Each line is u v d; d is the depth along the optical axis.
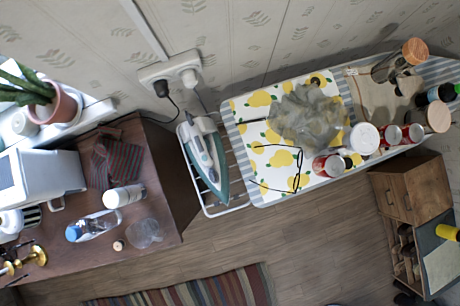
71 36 0.338
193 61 0.546
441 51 0.971
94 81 0.512
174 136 1.312
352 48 0.910
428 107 0.645
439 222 1.169
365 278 1.602
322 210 1.621
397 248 1.499
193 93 0.863
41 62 0.360
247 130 0.775
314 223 1.618
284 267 1.608
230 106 0.781
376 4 0.567
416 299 1.553
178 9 0.389
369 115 0.779
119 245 0.731
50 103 0.525
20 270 0.762
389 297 1.594
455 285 1.259
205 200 1.626
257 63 0.783
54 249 0.765
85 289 1.603
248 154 0.772
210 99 1.010
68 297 1.600
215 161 0.714
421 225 1.178
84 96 0.622
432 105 0.643
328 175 0.657
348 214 1.619
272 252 1.613
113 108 0.624
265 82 1.033
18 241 0.766
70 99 0.574
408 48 0.557
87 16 0.314
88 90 0.539
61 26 0.306
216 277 1.599
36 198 0.530
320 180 0.769
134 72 0.553
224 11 0.442
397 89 0.762
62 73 0.423
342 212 1.620
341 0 0.511
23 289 1.601
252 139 0.774
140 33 0.415
